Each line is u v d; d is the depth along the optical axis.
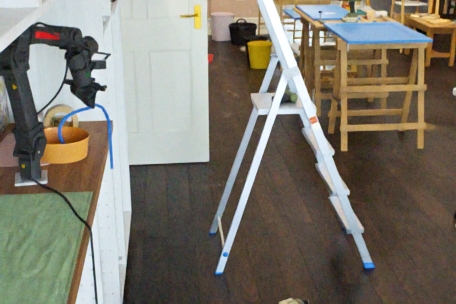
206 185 4.339
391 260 3.406
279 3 7.178
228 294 3.114
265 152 4.919
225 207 4.019
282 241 3.606
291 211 3.961
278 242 3.595
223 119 5.692
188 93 4.554
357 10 6.109
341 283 3.200
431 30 7.408
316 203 4.067
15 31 1.011
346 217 3.246
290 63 3.003
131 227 3.772
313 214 3.921
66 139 2.252
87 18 2.411
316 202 4.081
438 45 8.690
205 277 3.258
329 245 3.561
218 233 3.702
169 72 4.491
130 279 3.244
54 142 2.244
